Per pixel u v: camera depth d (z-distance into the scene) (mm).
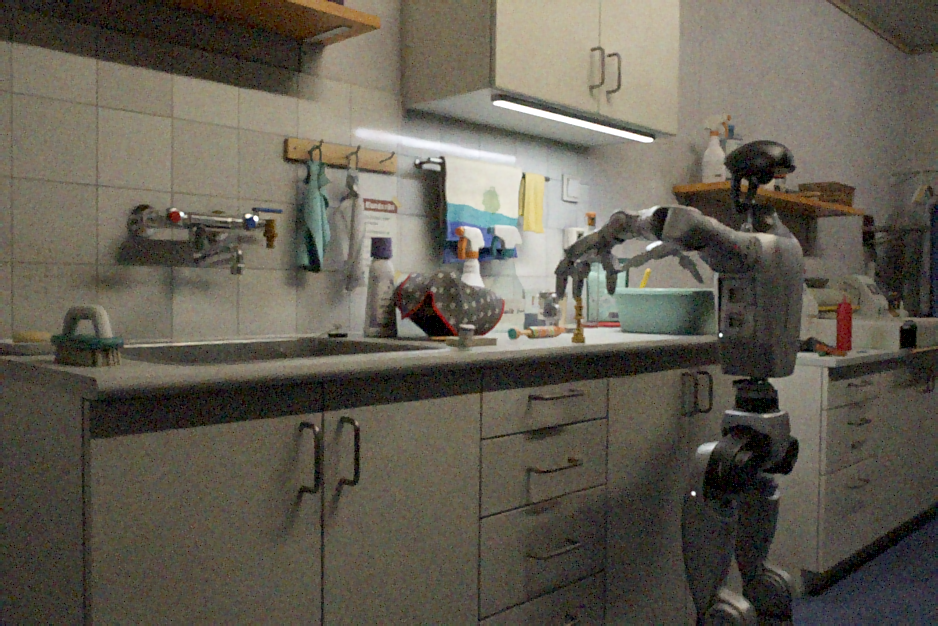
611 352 1752
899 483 3220
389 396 1356
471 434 1497
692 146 3162
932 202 4488
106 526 1031
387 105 2073
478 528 1517
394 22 2092
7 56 1451
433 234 2198
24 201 1479
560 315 1982
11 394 1210
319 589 1266
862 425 2905
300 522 1238
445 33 1992
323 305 1952
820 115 4032
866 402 2927
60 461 1077
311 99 1911
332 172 1959
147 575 1070
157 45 1646
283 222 1867
